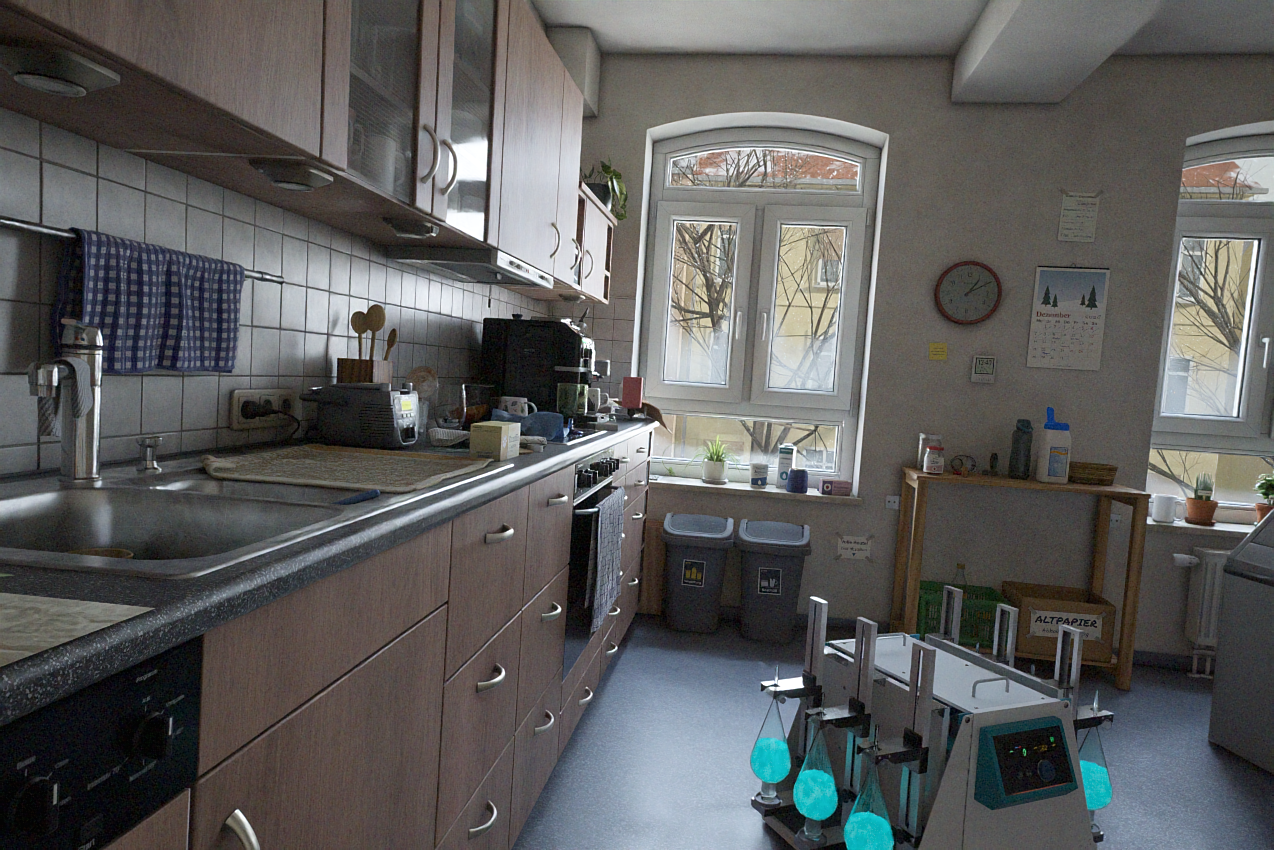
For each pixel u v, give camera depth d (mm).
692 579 3792
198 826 757
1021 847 1951
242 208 1686
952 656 2240
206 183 1576
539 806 2243
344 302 2114
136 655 635
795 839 2015
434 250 2241
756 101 3921
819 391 4174
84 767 617
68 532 1140
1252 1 3162
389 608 1120
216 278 1546
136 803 674
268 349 1806
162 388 1499
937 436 3754
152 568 767
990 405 3853
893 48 3741
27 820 564
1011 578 3886
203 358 1515
